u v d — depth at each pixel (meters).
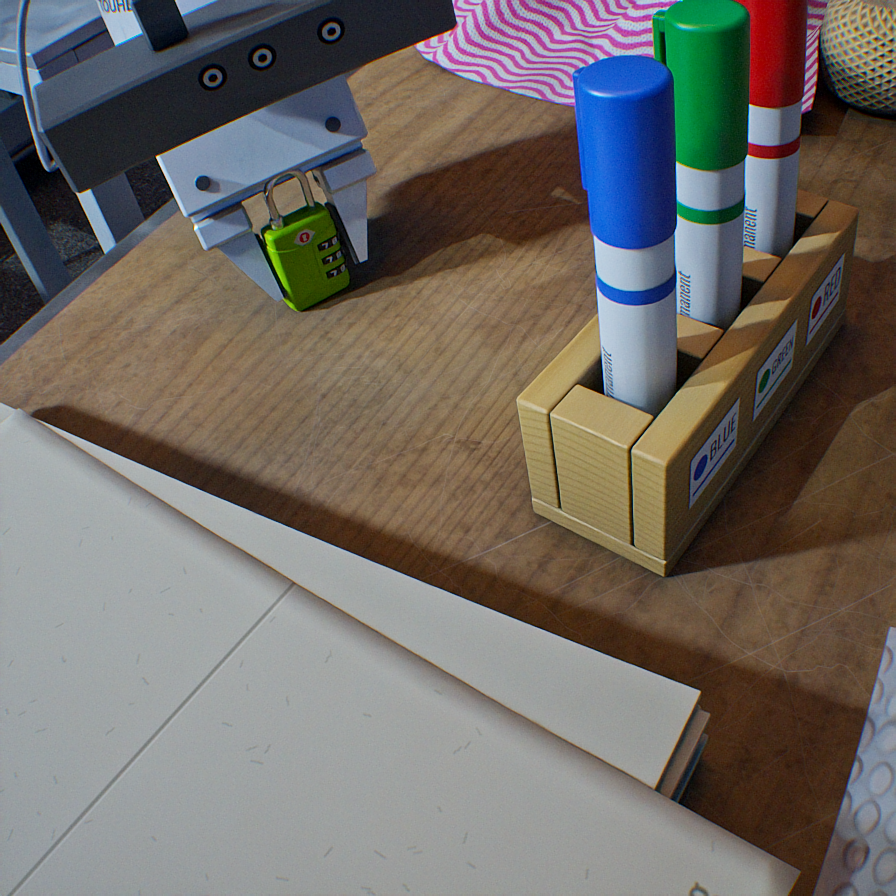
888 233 0.384
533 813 0.213
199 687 0.251
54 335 0.433
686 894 0.195
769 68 0.258
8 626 0.275
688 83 0.232
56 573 0.287
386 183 0.470
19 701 0.256
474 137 0.488
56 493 0.311
